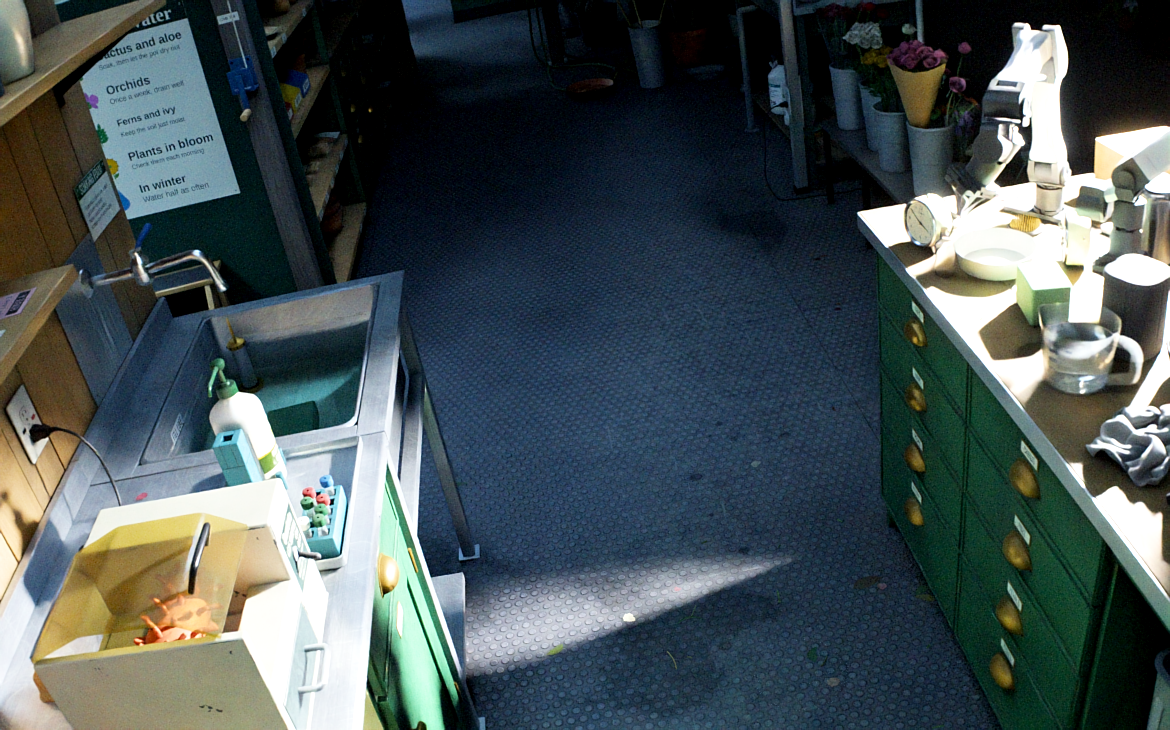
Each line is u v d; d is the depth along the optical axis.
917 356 2.195
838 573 2.659
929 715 2.217
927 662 2.348
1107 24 6.529
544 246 4.727
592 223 4.861
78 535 1.808
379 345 2.235
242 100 3.600
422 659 2.017
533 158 5.787
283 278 4.164
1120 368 1.671
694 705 2.374
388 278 2.528
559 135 6.062
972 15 7.073
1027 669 1.827
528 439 3.430
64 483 1.854
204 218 4.004
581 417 3.489
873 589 2.586
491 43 8.484
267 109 3.728
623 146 5.712
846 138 4.231
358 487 1.797
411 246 4.998
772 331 3.755
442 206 5.386
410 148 6.350
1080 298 1.884
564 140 5.968
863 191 4.057
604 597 2.738
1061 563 1.618
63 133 2.123
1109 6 6.263
